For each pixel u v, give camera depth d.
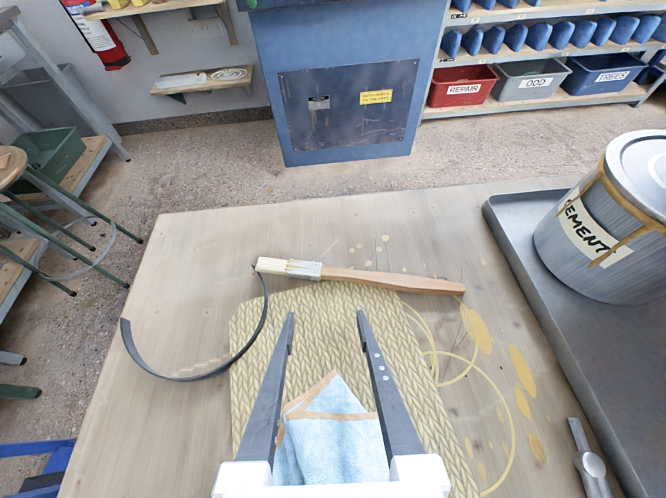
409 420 0.116
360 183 1.535
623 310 0.221
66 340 1.125
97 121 1.559
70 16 1.323
